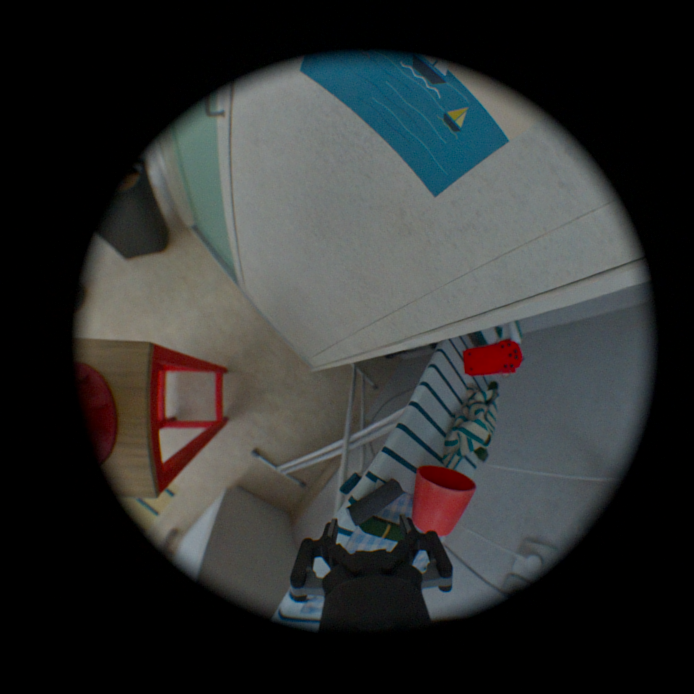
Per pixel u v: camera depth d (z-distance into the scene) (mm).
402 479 257
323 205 232
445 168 122
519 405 485
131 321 538
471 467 372
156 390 221
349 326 447
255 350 917
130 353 180
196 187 443
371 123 116
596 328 379
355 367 1183
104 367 144
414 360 1323
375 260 260
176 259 715
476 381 448
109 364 152
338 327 486
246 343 896
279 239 356
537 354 555
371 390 1266
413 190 156
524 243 126
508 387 573
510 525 247
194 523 483
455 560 255
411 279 248
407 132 111
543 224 104
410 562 99
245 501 613
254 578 261
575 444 263
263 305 797
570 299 115
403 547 104
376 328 374
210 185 387
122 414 152
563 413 342
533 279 138
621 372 244
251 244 448
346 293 361
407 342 329
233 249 542
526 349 617
